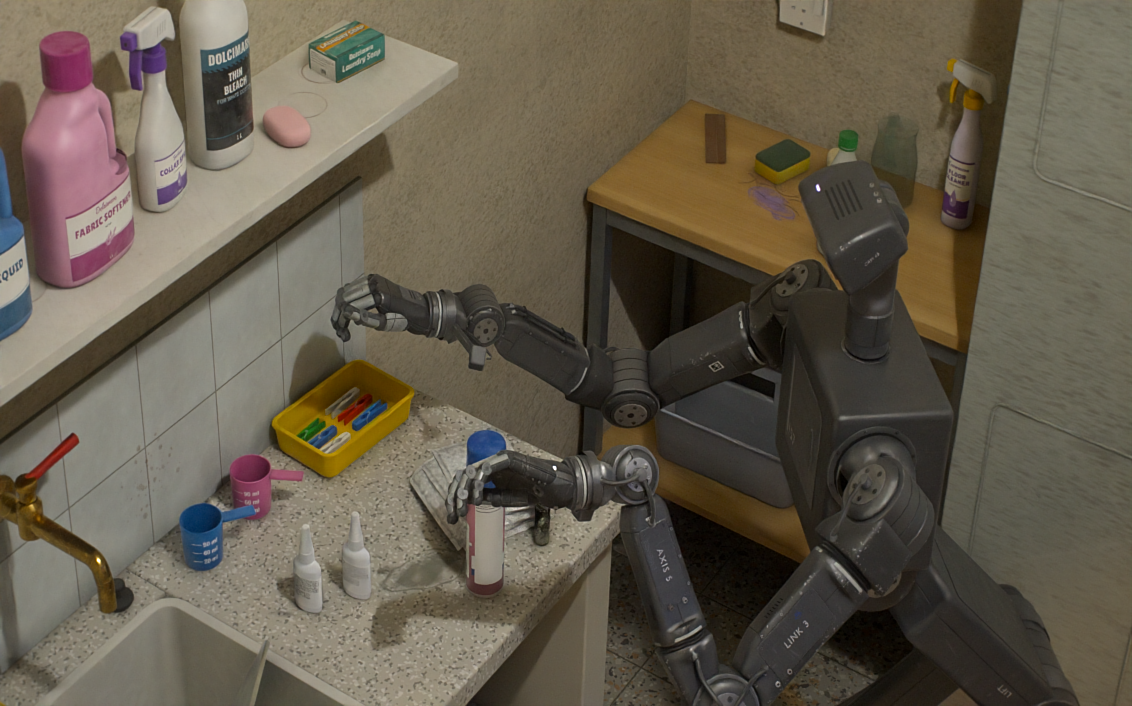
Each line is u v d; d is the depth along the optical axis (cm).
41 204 220.7
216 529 271.6
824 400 259.8
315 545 279.1
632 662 392.7
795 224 352.6
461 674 259.8
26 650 260.3
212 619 266.0
